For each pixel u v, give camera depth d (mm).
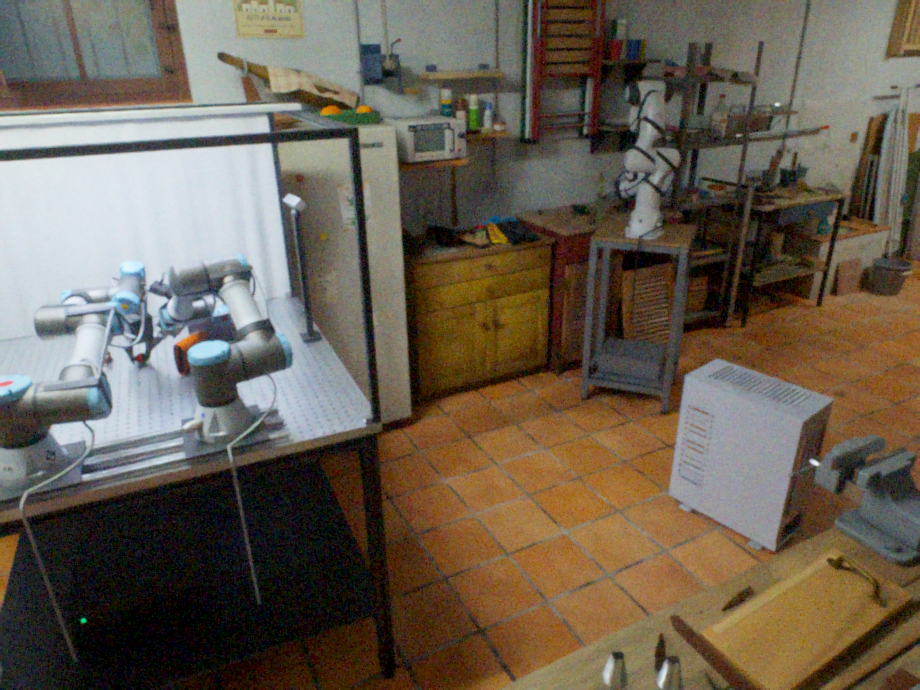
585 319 3271
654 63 3843
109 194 2076
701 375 2433
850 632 964
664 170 3005
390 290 2895
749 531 2403
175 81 2806
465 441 3120
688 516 2586
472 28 3269
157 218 2155
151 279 2223
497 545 2456
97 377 1319
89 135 1994
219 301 1745
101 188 2059
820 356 3894
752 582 1082
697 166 4288
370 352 1502
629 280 3674
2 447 1309
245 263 1581
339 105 2863
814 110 4583
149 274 2215
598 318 3614
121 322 1512
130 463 1442
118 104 2702
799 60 4347
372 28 3051
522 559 2385
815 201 4156
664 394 3257
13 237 2009
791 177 4465
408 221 3486
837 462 1183
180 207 2171
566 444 3078
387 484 2820
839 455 1194
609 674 875
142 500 1419
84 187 2035
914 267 5409
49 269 2080
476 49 3317
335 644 2057
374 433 1599
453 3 3181
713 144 3724
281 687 1921
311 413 1629
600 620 2123
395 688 1910
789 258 4542
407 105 3258
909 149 5184
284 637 1799
